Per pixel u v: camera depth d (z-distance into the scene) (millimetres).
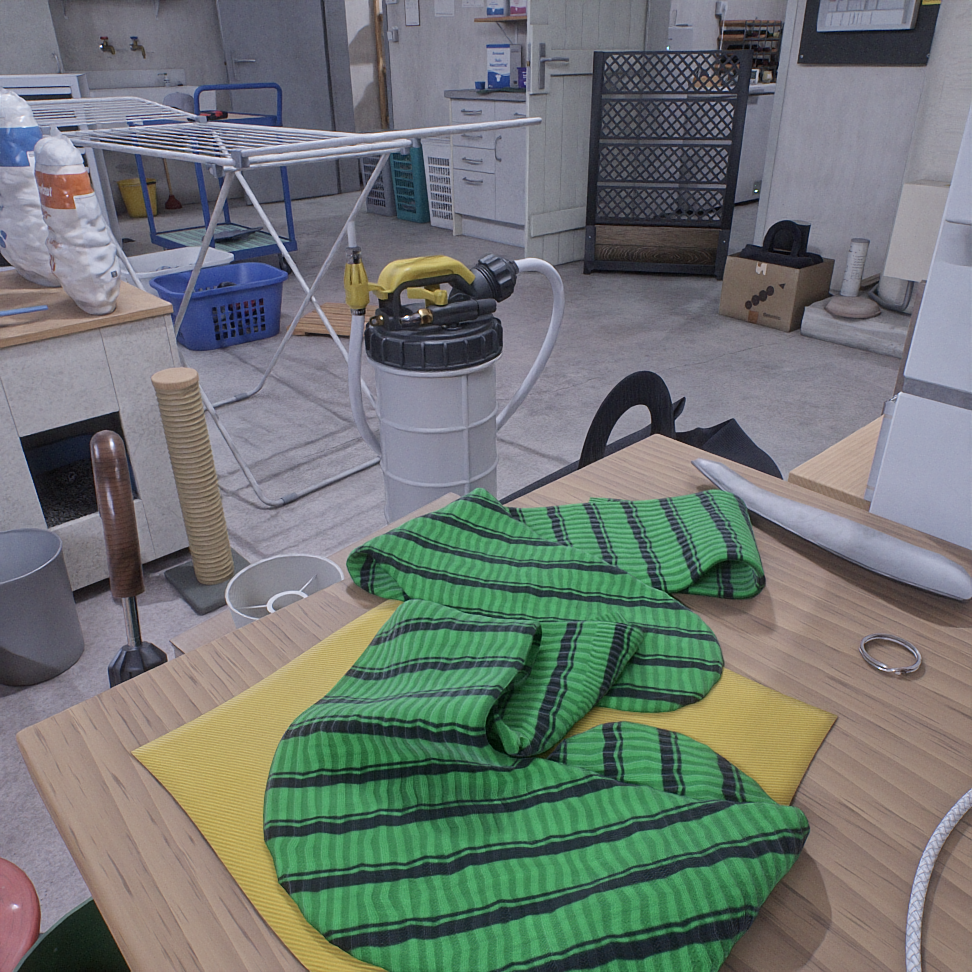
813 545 437
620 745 304
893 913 251
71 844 279
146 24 6086
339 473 2377
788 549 434
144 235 5577
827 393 2880
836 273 4071
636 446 549
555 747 312
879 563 416
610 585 394
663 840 258
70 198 1528
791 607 389
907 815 283
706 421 2676
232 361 3259
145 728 324
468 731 280
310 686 343
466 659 323
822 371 3076
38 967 653
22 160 1709
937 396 434
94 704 336
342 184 7113
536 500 484
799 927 247
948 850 270
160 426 1804
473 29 5320
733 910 234
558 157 4325
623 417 2714
